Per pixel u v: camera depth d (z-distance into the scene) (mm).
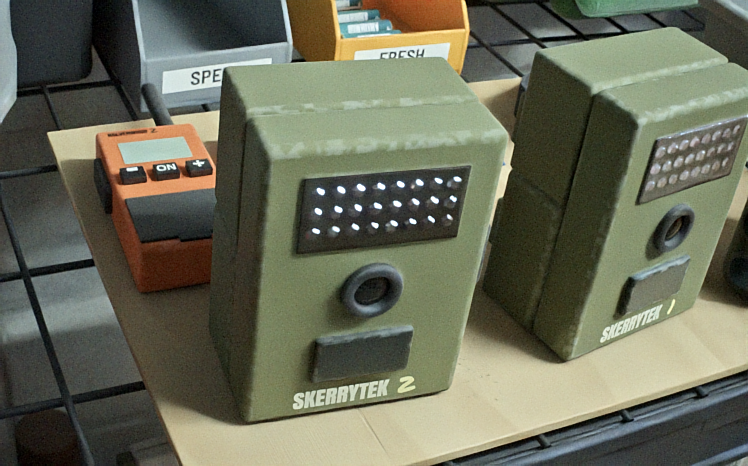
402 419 476
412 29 830
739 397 533
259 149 385
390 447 461
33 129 983
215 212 463
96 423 1238
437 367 477
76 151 621
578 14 829
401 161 402
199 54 675
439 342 468
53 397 1179
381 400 477
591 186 473
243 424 460
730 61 763
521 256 526
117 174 556
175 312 515
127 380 1216
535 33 1196
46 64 674
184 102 690
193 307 520
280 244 405
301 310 428
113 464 1284
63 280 1097
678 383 520
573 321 505
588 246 484
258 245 403
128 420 1259
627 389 512
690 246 527
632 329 538
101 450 1261
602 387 511
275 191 390
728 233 642
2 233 1030
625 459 519
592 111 462
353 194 402
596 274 488
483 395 496
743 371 562
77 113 994
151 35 765
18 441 1000
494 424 481
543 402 497
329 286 426
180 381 476
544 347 530
